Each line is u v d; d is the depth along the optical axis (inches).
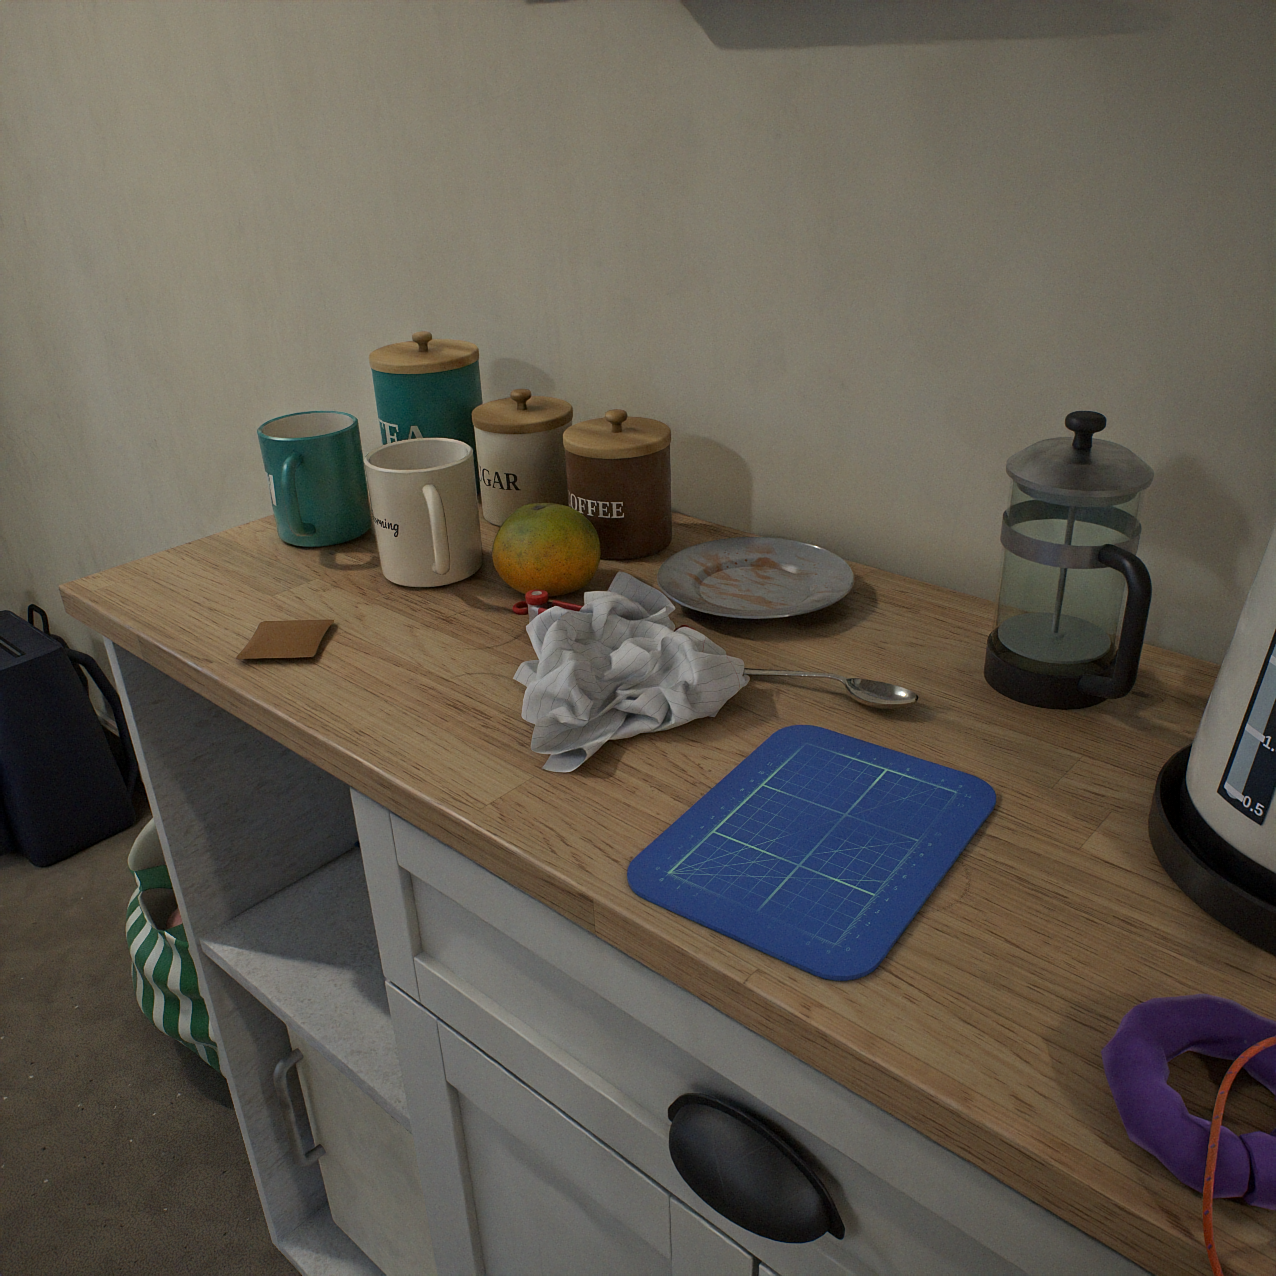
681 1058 22.44
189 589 35.15
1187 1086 17.27
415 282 45.85
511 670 29.76
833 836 22.83
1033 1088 17.34
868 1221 20.29
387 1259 47.28
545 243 40.25
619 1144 24.76
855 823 23.18
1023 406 30.61
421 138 42.56
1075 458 25.16
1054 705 27.03
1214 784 20.65
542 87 37.77
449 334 45.61
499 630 31.86
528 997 25.75
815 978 19.55
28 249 69.48
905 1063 17.86
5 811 79.65
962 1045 18.13
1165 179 26.32
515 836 23.42
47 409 76.71
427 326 46.36
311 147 47.20
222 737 40.94
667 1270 26.03
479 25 38.63
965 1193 17.84
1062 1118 16.85
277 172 49.43
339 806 45.97
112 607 34.17
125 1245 54.40
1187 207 26.23
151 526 72.18
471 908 25.38
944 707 27.33
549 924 23.37
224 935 42.66
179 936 55.99
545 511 32.81
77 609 35.33
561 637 27.12
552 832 23.49
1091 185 27.44
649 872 22.03
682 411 38.81
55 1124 60.82
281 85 47.04
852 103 30.74
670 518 36.60
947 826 22.98
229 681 29.78
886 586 33.52
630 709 26.60
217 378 59.57
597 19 35.31
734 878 21.78
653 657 27.03
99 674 82.48
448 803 24.54
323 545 37.64
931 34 28.68
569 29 36.16
